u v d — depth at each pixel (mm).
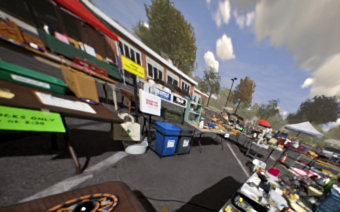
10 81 1355
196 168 2325
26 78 1375
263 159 4984
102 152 1916
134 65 1691
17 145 1681
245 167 3368
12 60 4153
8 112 1079
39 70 4272
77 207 502
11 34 2848
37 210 525
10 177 1359
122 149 2117
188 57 27672
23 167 1462
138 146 2044
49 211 506
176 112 5059
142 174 1729
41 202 547
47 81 1425
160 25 24740
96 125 2567
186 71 34601
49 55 2915
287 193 1179
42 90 1418
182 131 2310
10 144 1674
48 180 1389
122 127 1792
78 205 506
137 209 582
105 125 2683
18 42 2762
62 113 1191
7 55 4359
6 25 2847
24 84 1386
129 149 2033
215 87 37054
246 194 908
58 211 520
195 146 3415
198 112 3003
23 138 1793
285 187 1325
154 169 1894
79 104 1414
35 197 1246
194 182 1919
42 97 1281
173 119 5111
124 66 1638
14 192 1259
